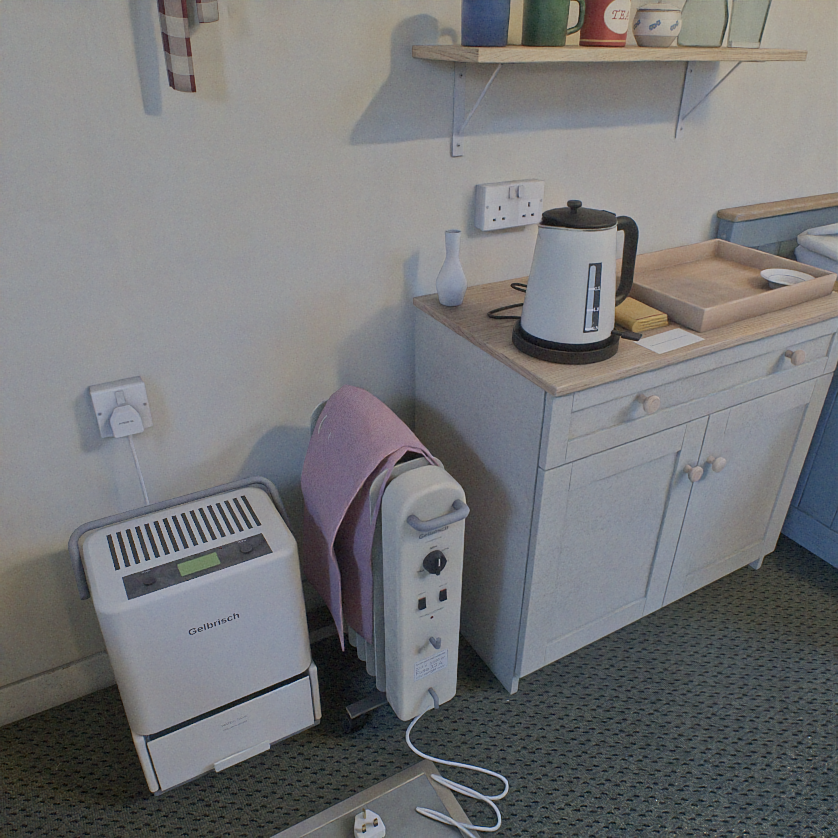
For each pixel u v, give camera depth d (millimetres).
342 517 1085
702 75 1534
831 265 1632
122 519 1145
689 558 1526
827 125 1825
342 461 1143
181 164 1087
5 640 1296
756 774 1287
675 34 1256
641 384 1169
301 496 1496
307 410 1407
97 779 1267
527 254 1512
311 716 1291
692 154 1625
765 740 1349
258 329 1277
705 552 1566
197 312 1206
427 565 1081
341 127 1188
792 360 1334
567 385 1058
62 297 1086
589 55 1122
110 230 1078
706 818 1214
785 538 1890
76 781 1263
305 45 1100
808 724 1380
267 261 1228
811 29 1640
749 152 1720
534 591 1281
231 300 1227
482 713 1403
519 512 1238
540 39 1147
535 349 1129
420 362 1440
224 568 1059
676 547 1478
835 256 1566
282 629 1158
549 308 1102
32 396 1129
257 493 1229
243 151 1125
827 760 1310
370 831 1166
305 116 1150
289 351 1328
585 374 1089
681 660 1523
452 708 1413
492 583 1394
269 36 1068
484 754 1323
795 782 1272
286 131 1145
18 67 929
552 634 1392
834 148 1882
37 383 1124
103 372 1170
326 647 1550
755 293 1414
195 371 1251
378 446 1085
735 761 1310
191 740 1163
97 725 1367
